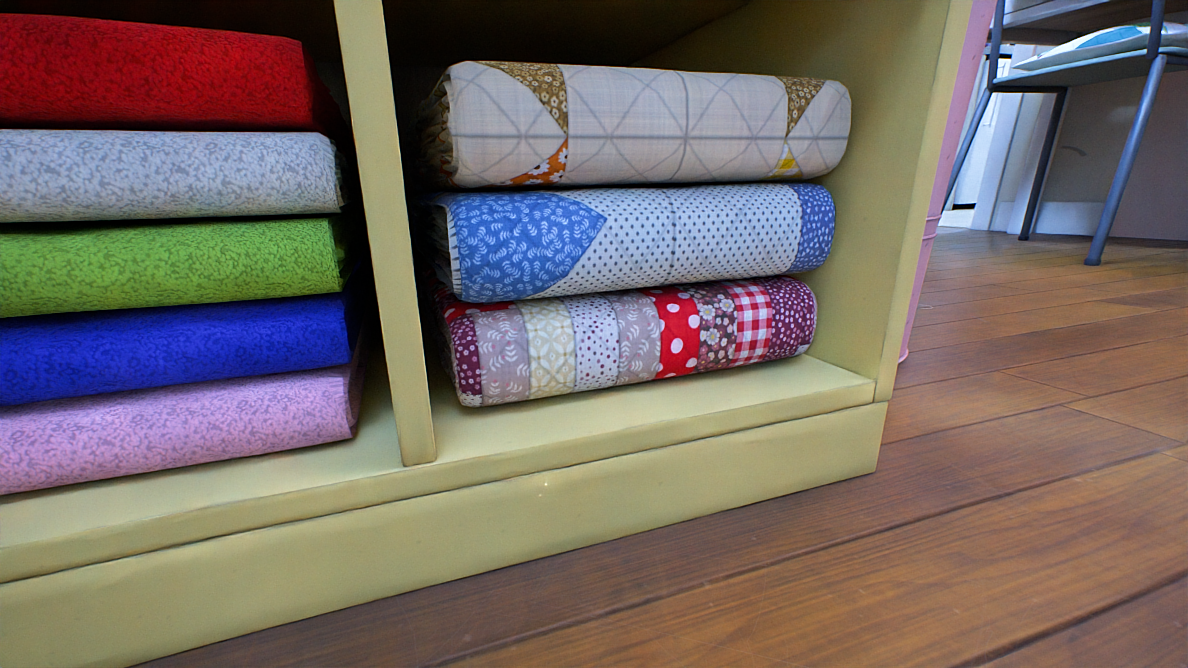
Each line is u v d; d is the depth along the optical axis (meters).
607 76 0.276
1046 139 1.550
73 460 0.241
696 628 0.253
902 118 0.314
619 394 0.344
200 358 0.250
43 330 0.235
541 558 0.305
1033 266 1.203
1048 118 1.730
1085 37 1.263
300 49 0.232
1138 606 0.261
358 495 0.255
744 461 0.335
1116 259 1.255
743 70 0.440
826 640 0.245
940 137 0.308
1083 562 0.291
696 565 0.295
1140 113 1.127
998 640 0.244
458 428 0.302
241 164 0.233
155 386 0.255
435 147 0.328
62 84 0.208
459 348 0.295
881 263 0.339
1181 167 1.522
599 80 0.273
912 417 0.469
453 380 0.333
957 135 0.525
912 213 0.319
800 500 0.352
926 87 0.299
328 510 0.252
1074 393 0.510
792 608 0.263
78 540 0.221
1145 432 0.432
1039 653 0.237
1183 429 0.435
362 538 0.263
